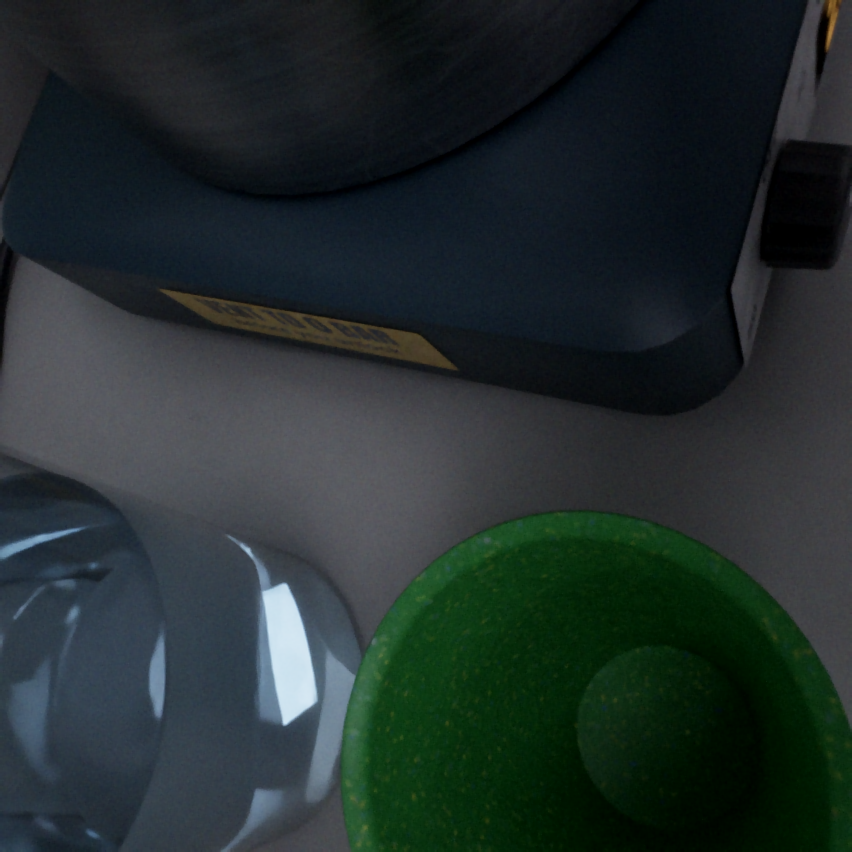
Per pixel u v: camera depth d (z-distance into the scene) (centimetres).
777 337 23.8
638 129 18.9
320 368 30.2
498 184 20.1
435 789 16.3
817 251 19.4
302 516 28.9
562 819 19.6
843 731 11.7
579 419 25.6
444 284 20.2
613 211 18.6
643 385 20.6
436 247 20.4
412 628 15.1
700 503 23.5
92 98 21.0
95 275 27.7
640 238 18.2
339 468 28.8
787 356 23.5
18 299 38.3
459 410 27.4
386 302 21.2
